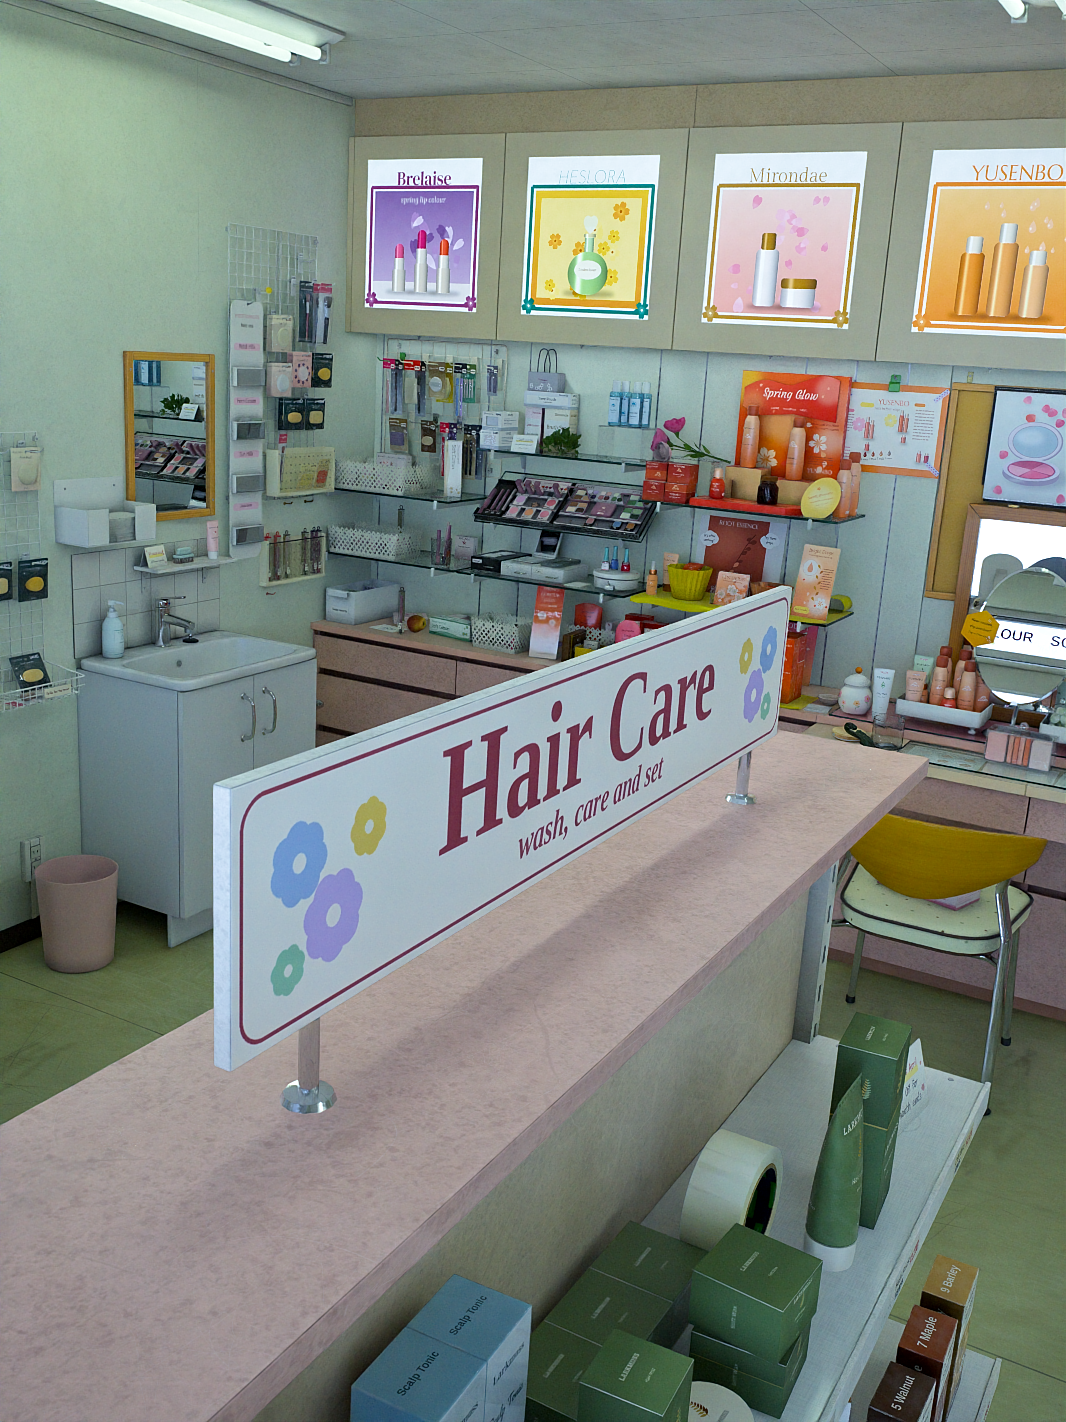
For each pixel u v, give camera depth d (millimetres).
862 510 4117
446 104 4359
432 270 4476
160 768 3806
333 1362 811
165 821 3838
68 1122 716
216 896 658
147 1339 566
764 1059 1516
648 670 1046
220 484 4285
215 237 4079
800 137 3805
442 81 4133
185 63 3858
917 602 4090
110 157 3687
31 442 3625
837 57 3505
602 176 4121
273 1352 563
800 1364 1066
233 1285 601
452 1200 673
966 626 3766
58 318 3631
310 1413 798
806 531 4216
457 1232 925
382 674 4706
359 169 4531
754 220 3920
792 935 1527
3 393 3521
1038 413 3809
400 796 769
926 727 3862
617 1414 796
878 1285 1180
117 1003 3588
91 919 3704
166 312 3961
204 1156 694
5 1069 3241
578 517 4393
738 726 1250
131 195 3773
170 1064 779
